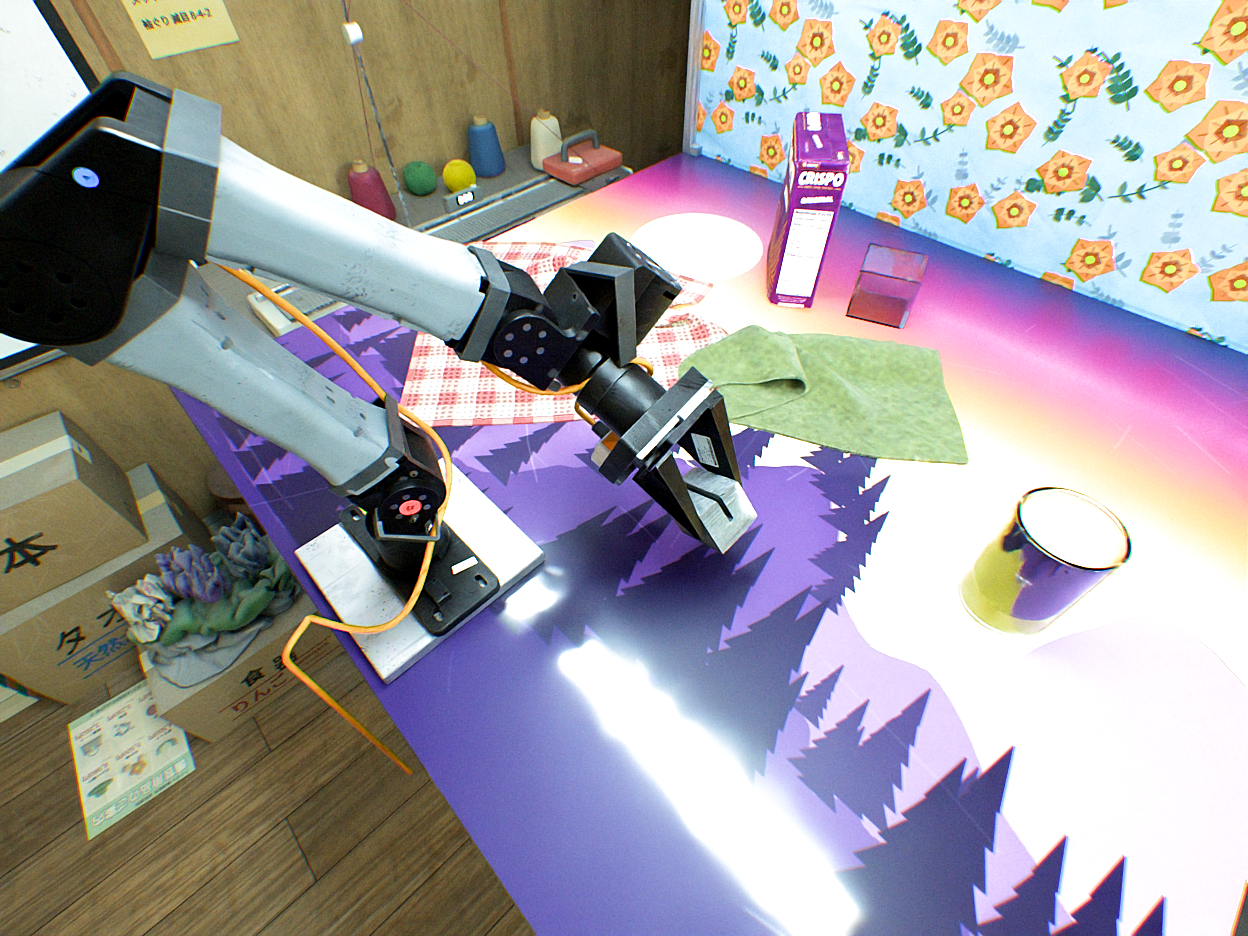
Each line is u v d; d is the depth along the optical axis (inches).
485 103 66.51
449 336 15.81
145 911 45.27
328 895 45.62
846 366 30.08
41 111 43.18
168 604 47.40
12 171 11.69
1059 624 21.26
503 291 15.48
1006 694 19.70
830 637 21.17
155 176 10.49
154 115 11.28
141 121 10.81
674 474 18.15
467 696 20.13
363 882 46.10
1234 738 18.63
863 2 34.73
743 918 16.01
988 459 26.43
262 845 47.92
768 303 34.75
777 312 34.14
